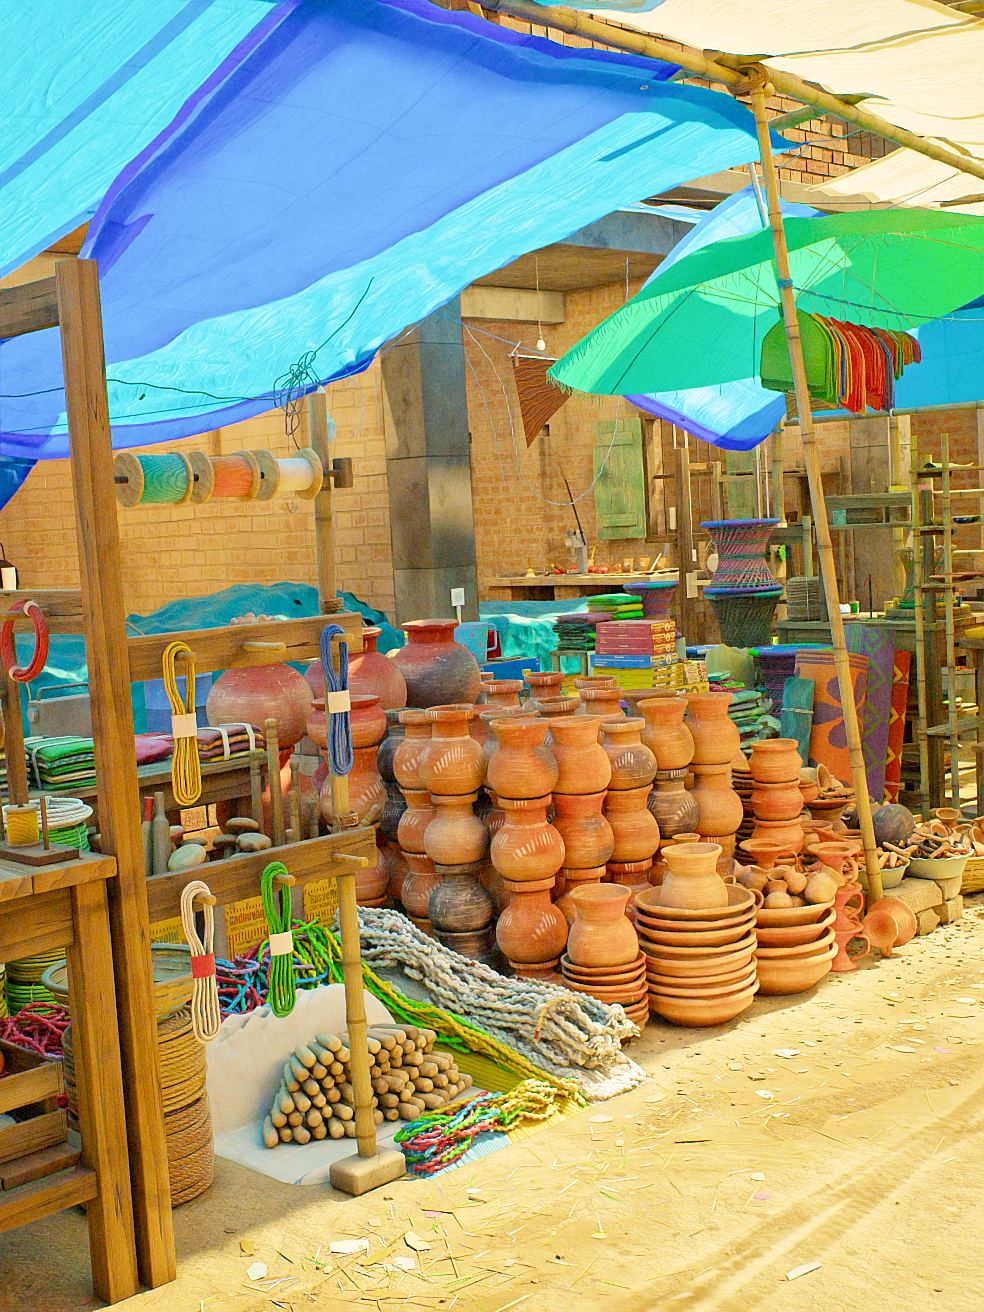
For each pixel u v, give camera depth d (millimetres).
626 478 12375
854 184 6522
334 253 4976
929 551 6679
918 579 6261
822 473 10922
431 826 4417
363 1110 3351
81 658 6860
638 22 4207
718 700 4792
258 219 4309
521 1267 2945
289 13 3401
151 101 3698
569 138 4476
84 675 6783
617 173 4956
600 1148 3465
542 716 4704
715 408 7406
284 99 3731
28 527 10782
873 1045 4005
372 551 8326
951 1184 3191
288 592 7673
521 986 3956
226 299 5111
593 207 5478
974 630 6119
